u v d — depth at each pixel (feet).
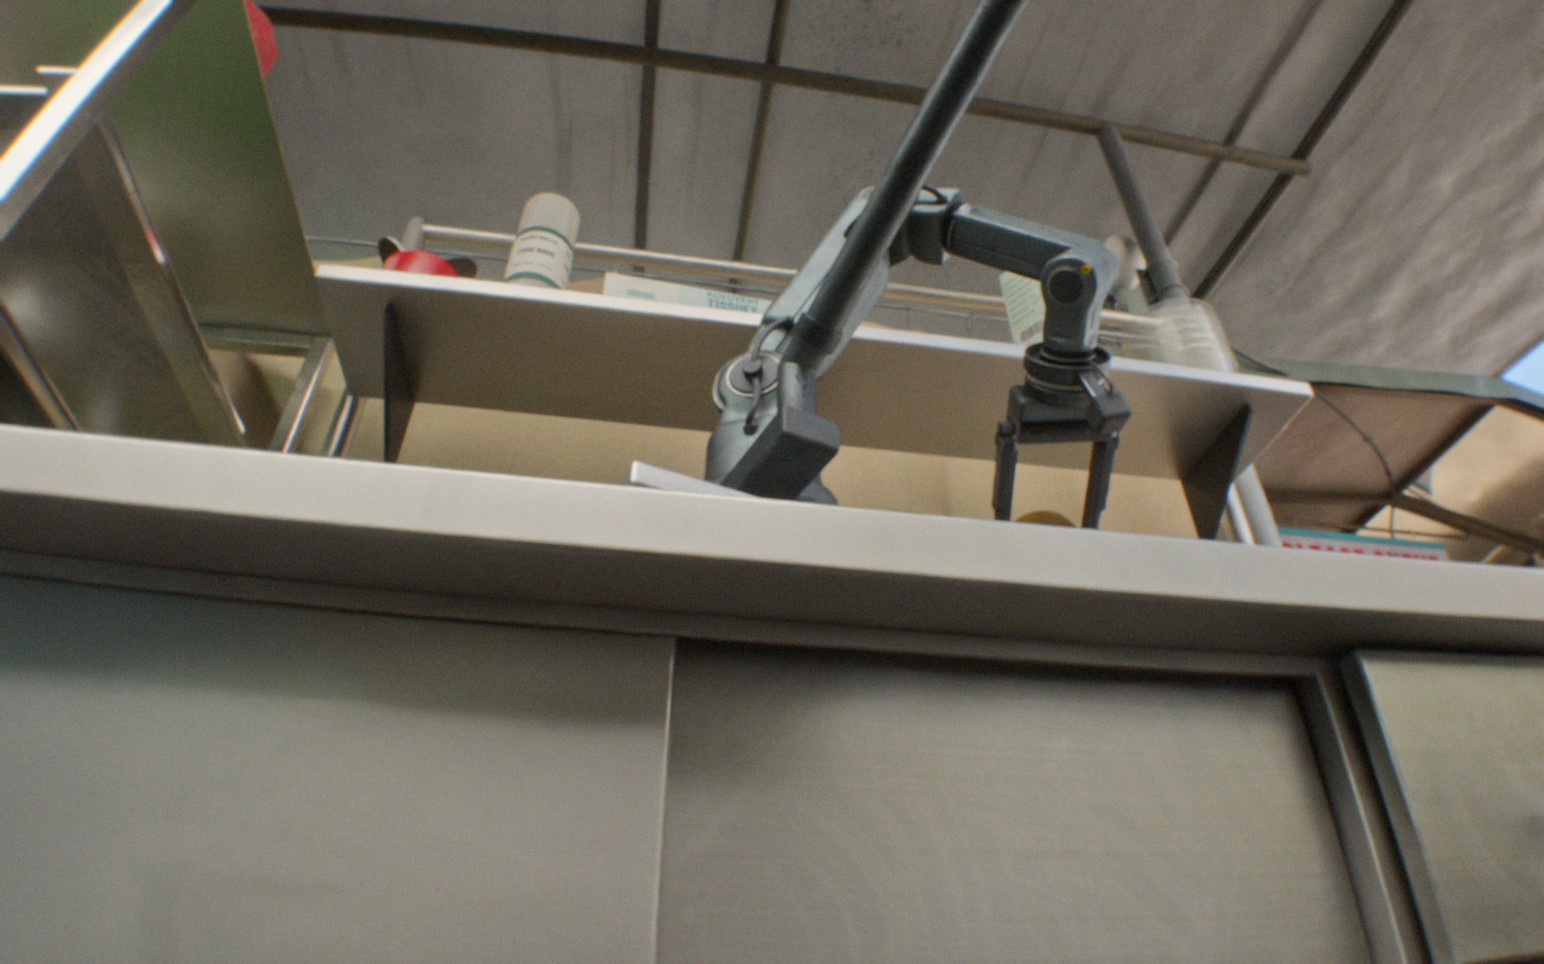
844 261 1.859
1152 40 6.179
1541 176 6.877
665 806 1.335
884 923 1.322
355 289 3.198
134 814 1.186
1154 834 1.468
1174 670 1.602
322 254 8.059
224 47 2.840
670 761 1.416
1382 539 7.428
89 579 1.359
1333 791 1.552
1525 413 6.536
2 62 2.807
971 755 1.503
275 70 6.402
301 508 1.311
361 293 3.214
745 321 3.353
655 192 7.397
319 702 1.332
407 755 1.309
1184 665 1.601
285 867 1.188
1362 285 8.038
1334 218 7.452
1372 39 6.033
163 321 2.763
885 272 2.659
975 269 8.023
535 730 1.364
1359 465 7.228
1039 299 3.890
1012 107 6.505
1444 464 7.227
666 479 1.475
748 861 1.345
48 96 2.109
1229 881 1.437
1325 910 1.428
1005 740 1.529
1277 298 8.287
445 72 6.430
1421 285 7.980
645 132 6.880
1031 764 1.510
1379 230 7.499
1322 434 6.814
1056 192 7.295
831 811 1.410
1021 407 2.437
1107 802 1.490
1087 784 1.504
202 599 1.392
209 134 3.104
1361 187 7.165
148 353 2.896
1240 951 1.369
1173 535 4.689
